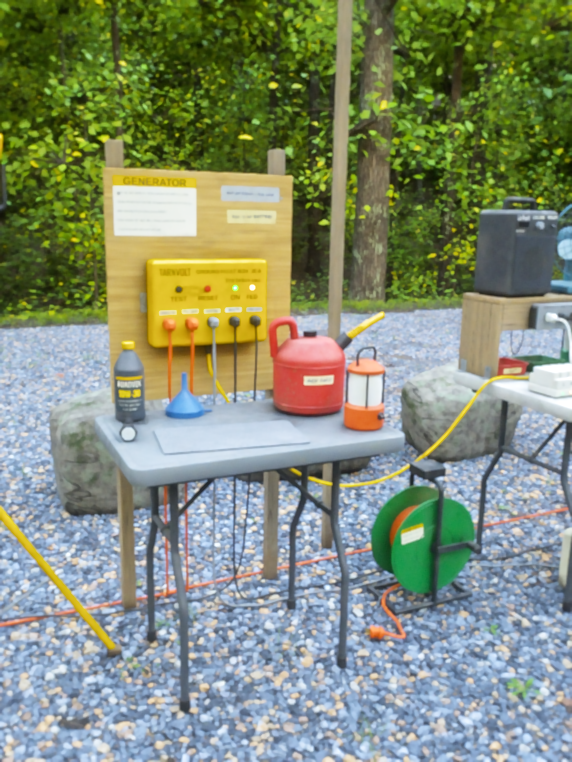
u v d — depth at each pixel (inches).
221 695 77.87
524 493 137.76
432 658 85.33
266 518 100.81
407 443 166.92
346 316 379.53
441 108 1416.63
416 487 98.28
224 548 112.49
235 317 86.85
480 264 101.75
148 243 84.55
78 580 102.03
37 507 126.57
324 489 111.38
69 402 132.65
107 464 122.59
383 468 149.63
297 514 90.48
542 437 173.21
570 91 1156.97
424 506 93.01
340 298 104.57
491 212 99.19
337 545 81.08
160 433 74.87
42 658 83.90
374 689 79.25
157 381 88.62
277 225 90.86
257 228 89.83
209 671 81.96
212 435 74.52
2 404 194.30
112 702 76.62
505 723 74.64
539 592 100.61
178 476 66.33
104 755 68.91
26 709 75.07
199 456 68.53
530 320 99.64
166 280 83.38
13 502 129.00
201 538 116.11
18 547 111.81
